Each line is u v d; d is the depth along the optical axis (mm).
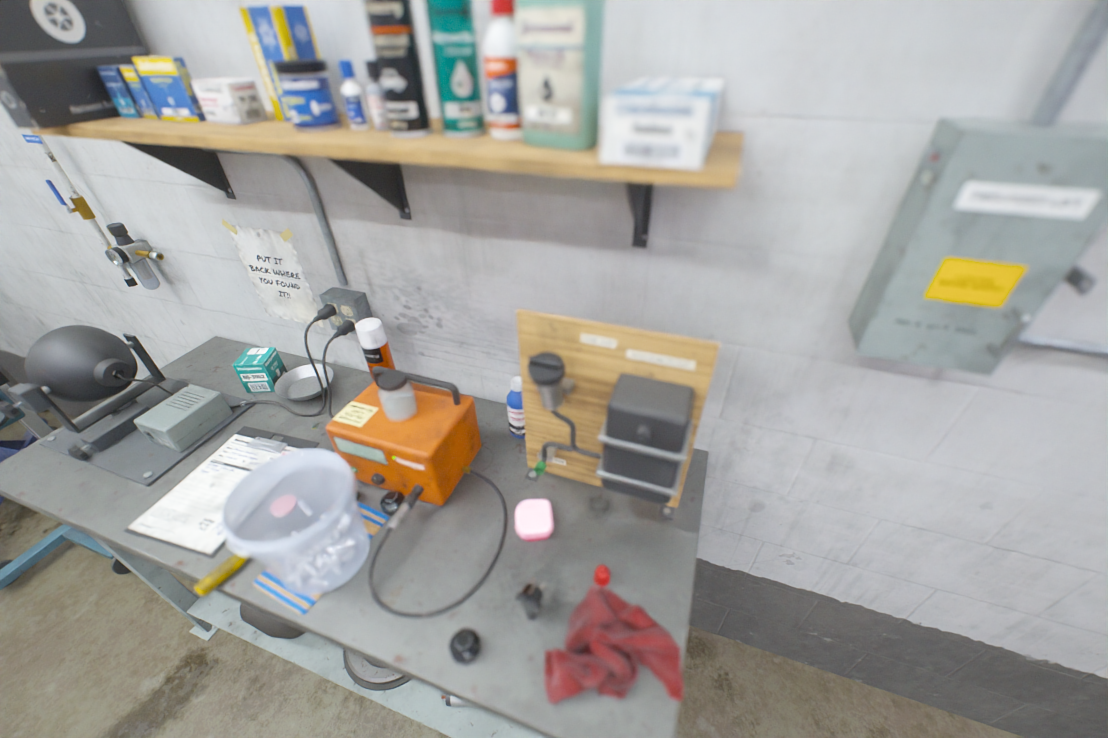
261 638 1444
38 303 1838
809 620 1360
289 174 1018
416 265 1052
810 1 576
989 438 839
